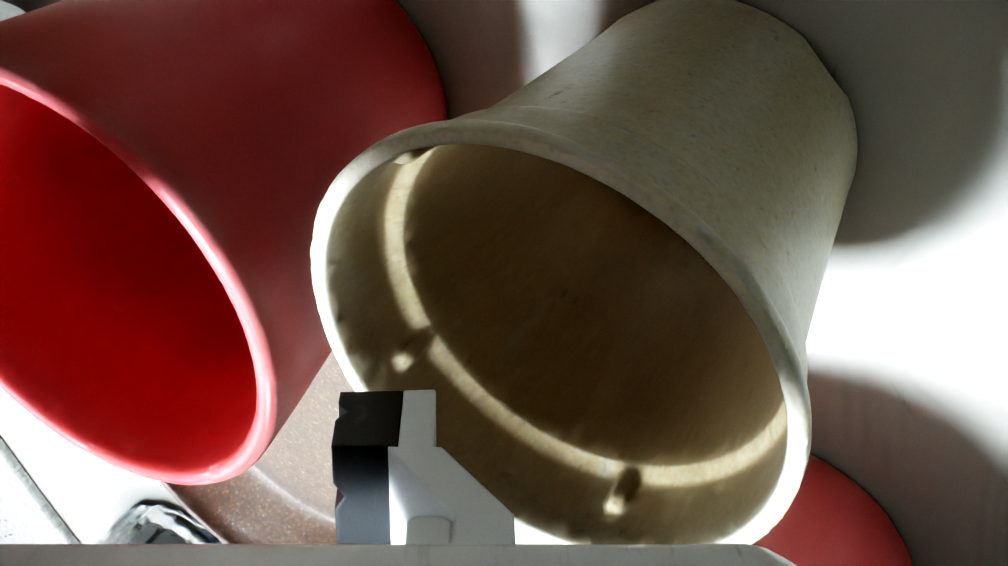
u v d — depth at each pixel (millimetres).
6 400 525
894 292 270
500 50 285
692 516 226
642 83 211
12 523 589
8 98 282
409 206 233
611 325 269
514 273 264
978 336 266
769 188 206
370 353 241
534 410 254
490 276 260
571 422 253
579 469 247
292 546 143
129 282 313
